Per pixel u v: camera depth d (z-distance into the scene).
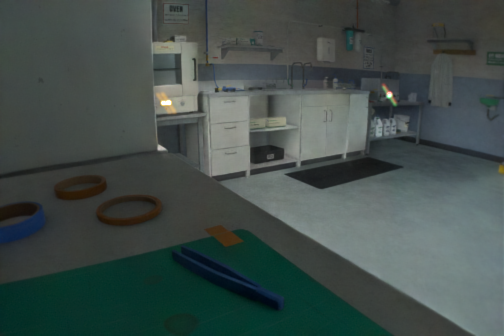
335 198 2.746
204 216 0.399
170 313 0.223
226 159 3.169
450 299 1.347
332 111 3.734
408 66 4.943
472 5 3.693
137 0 0.652
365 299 0.234
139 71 0.700
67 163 0.669
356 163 3.823
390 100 4.503
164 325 0.211
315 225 2.251
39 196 0.467
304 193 2.886
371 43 4.755
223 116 3.035
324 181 3.174
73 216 0.395
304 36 4.069
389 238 2.006
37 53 0.577
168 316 0.220
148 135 0.750
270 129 3.392
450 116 4.436
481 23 3.652
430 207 2.463
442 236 1.971
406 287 1.488
